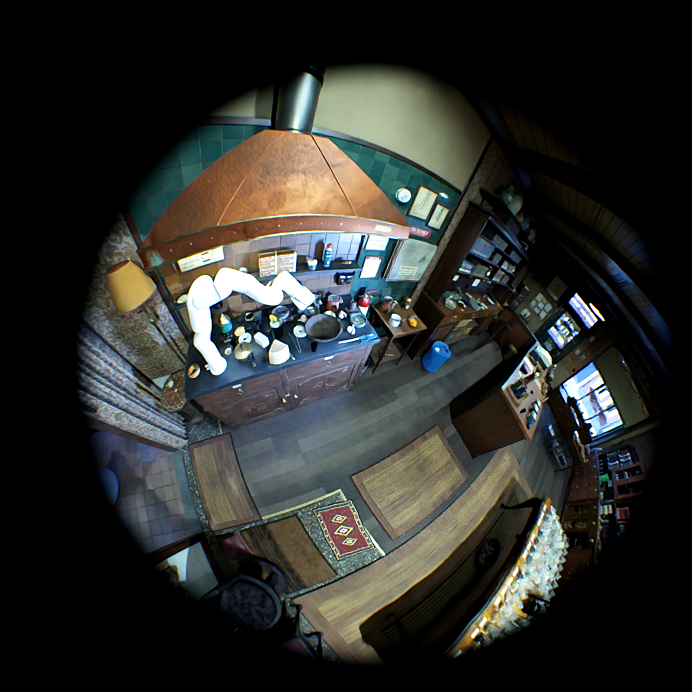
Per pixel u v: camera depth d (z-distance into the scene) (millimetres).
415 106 297
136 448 636
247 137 231
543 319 3333
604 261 796
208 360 703
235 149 170
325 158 335
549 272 2737
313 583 718
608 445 1734
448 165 707
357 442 1735
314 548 966
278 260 846
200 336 584
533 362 2077
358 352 1394
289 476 1331
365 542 1127
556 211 868
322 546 1005
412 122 390
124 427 358
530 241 1761
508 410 1445
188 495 757
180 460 894
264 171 270
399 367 2436
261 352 990
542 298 3182
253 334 1037
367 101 254
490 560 1027
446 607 654
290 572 731
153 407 684
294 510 1155
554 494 1800
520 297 3519
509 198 899
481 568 942
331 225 532
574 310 2459
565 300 2589
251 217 346
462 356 3011
